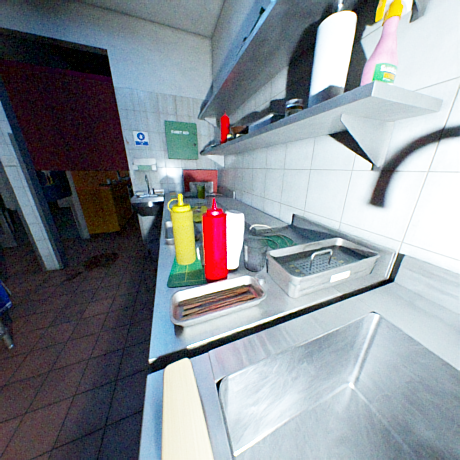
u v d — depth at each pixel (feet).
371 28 1.659
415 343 1.097
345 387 1.539
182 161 7.146
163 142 6.688
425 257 1.475
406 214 1.564
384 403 1.318
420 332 1.147
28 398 2.983
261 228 2.795
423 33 1.344
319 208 2.483
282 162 3.166
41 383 3.190
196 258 2.039
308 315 1.273
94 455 2.400
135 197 6.243
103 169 6.662
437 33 1.278
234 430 1.090
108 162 6.662
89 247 8.552
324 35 1.535
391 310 1.324
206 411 0.768
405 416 1.195
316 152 2.425
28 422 2.704
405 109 1.249
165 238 2.349
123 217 11.051
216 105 4.545
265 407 1.146
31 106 5.496
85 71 10.276
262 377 1.015
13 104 5.347
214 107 4.698
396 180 1.606
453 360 0.981
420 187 1.457
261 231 2.814
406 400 1.179
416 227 1.509
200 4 4.927
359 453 1.183
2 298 4.701
